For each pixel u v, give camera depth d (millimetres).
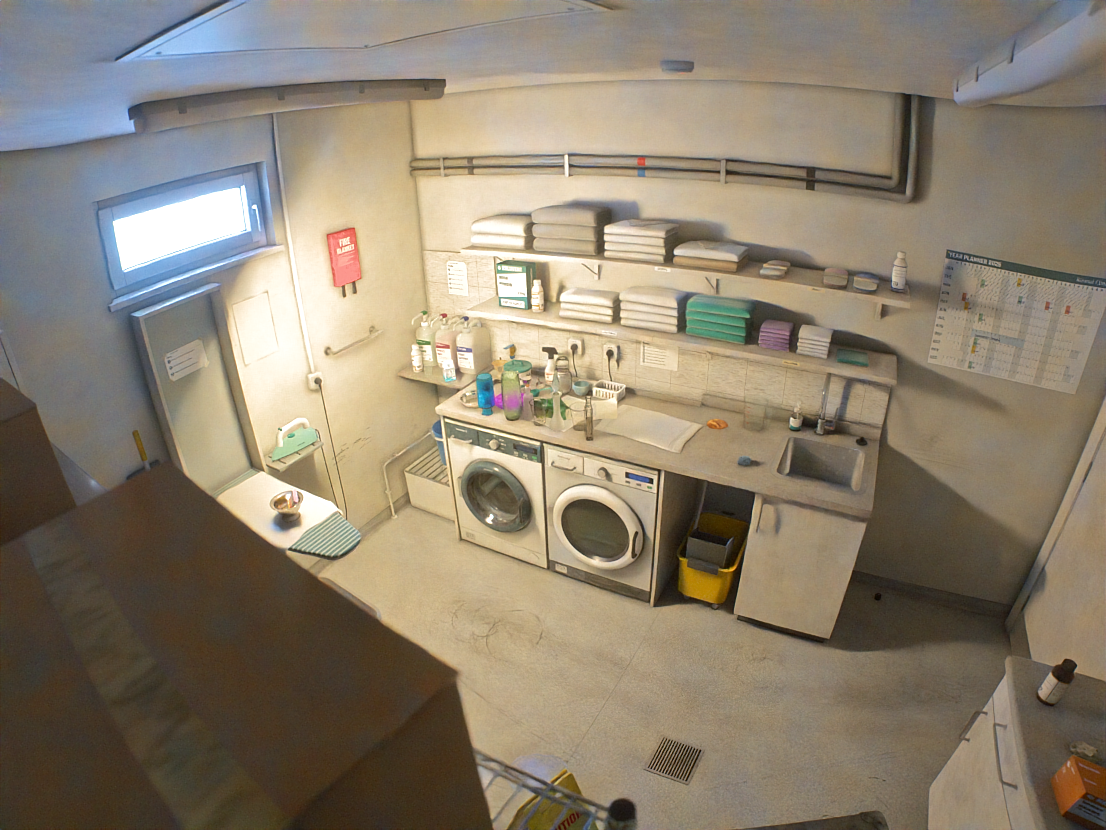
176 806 246
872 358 2524
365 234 3262
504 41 1215
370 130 3100
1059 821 1092
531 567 3448
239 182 2532
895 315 2486
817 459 2788
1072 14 528
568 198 3084
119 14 500
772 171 2474
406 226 3535
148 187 2149
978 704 2236
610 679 2698
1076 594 1954
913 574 2908
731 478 2532
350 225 3150
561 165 3023
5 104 867
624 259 2800
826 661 2650
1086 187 1832
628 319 2951
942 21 696
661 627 2977
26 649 334
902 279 2253
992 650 2497
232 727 298
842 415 2798
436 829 367
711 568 2866
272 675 337
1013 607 2573
